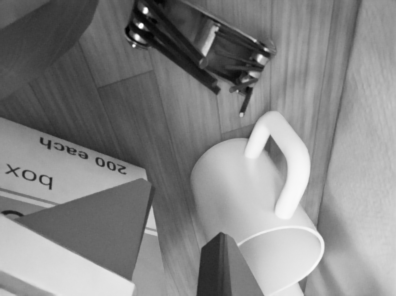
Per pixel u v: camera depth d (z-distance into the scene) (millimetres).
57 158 242
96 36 211
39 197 210
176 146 283
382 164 301
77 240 66
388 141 284
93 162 261
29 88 228
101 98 241
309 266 267
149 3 179
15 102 233
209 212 260
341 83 264
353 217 378
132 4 202
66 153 250
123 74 231
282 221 221
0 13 57
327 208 440
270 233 309
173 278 434
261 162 264
